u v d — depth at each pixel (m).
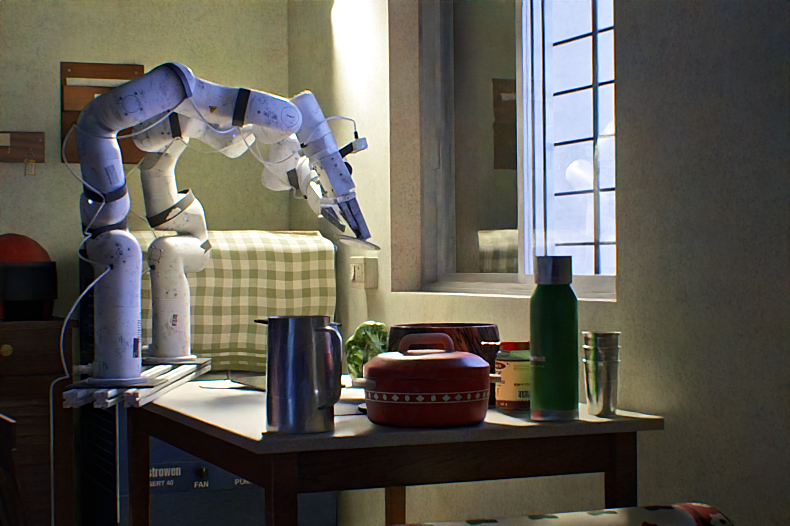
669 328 2.681
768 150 2.404
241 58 4.653
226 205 4.634
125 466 3.963
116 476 3.954
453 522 2.191
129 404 2.947
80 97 4.412
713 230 2.550
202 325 4.031
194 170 4.597
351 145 3.330
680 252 2.645
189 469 4.029
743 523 2.479
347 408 2.867
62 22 4.449
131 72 4.519
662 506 2.317
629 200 2.804
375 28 4.004
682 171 2.636
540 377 2.620
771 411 2.405
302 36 4.571
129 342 3.082
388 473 2.517
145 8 4.541
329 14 4.342
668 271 2.682
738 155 2.481
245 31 4.657
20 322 4.030
